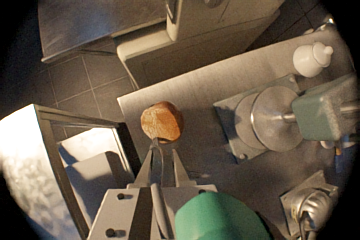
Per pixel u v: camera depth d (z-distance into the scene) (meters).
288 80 0.431
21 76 1.141
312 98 0.203
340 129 0.181
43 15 0.417
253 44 0.816
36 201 0.344
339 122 0.181
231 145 0.401
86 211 0.866
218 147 0.412
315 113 0.203
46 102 1.143
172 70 0.698
